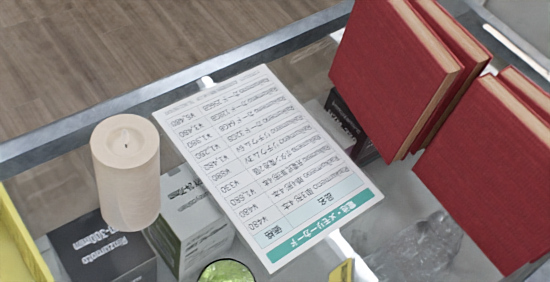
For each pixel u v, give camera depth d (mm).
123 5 2229
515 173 656
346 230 1104
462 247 1125
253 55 907
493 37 1056
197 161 767
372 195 780
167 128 791
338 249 1076
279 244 712
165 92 829
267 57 940
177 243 872
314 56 2234
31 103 1882
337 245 1081
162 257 1000
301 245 717
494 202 702
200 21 2247
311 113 1053
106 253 818
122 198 622
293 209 746
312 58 2226
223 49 2176
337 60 863
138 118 611
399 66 725
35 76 1951
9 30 2055
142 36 2146
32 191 1696
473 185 721
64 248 813
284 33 945
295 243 717
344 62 846
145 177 603
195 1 2312
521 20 2319
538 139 611
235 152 786
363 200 773
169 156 1845
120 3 2233
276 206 745
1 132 1799
